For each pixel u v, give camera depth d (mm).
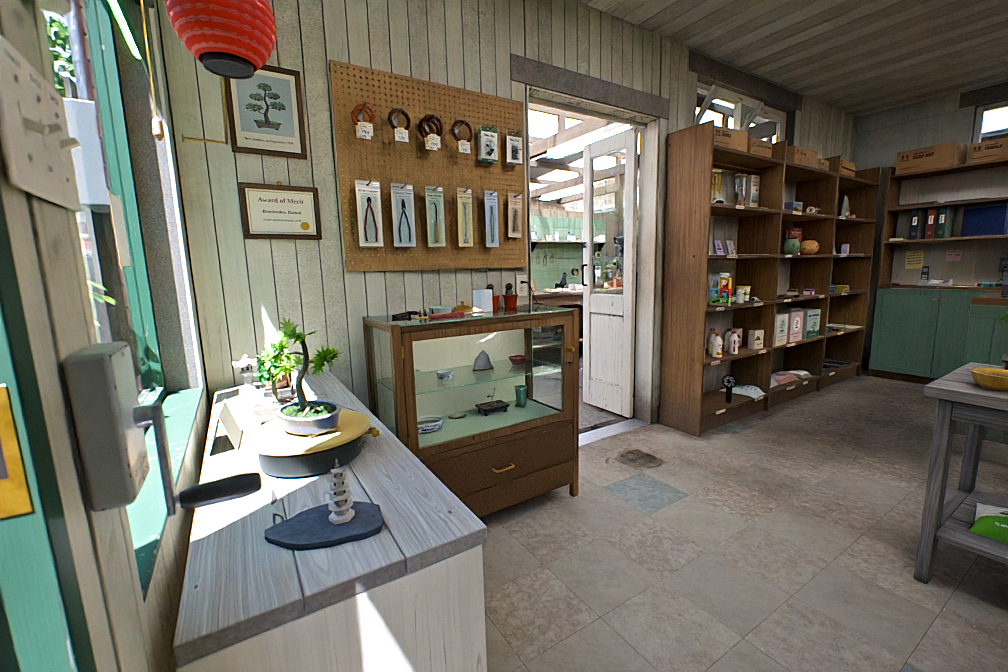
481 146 2060
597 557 1696
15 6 363
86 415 382
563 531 1871
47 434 331
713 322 3330
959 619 1348
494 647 1301
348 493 721
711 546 1743
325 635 583
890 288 4249
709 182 2606
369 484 859
